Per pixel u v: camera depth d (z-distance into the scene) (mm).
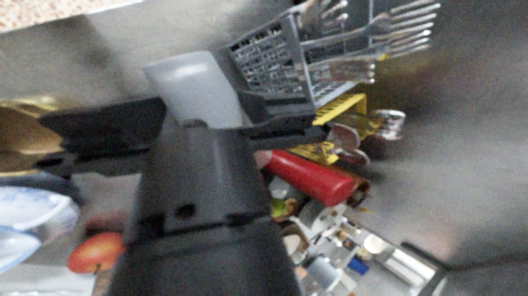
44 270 763
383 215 582
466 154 245
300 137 108
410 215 466
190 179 56
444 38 174
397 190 421
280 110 98
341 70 153
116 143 92
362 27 184
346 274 2907
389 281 2692
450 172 284
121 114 95
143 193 56
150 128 122
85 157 93
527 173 212
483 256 387
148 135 119
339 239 1155
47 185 198
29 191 174
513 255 326
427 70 203
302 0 240
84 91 175
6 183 179
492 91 179
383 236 738
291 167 231
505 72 163
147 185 58
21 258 165
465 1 149
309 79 171
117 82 185
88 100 180
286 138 114
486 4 143
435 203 364
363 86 275
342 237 1149
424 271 2122
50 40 149
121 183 241
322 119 227
